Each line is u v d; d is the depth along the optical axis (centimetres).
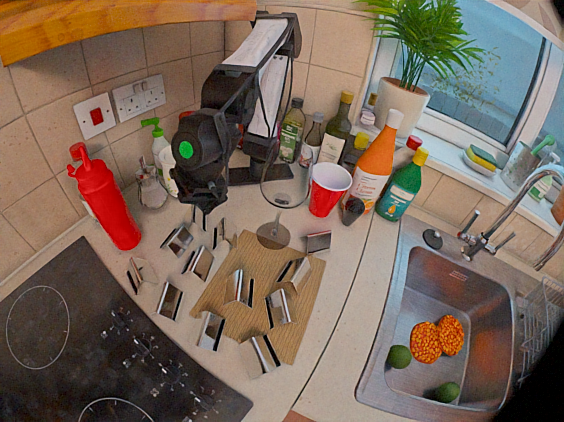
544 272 25.4
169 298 33.4
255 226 50.1
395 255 42.7
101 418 16.2
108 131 46.5
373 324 31.3
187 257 43.0
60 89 33.0
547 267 24.4
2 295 27.1
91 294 33.3
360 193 48.0
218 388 23.7
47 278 33.5
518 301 24.4
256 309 34.9
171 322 32.2
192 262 38.3
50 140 34.9
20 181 31.2
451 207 47.3
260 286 38.4
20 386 14.2
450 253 41.0
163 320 32.3
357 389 22.3
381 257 42.8
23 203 32.7
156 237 46.3
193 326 31.8
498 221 30.6
